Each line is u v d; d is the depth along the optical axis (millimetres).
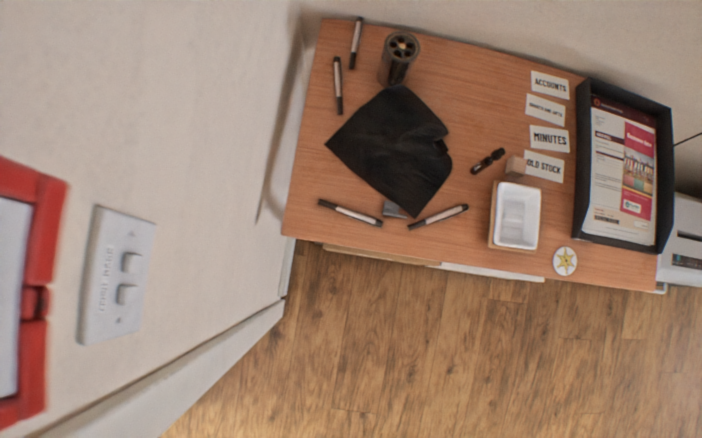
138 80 259
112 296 256
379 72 772
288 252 1372
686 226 931
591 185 779
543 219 783
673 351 1454
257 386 1442
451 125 800
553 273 772
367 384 1446
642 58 694
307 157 791
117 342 286
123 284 271
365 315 1471
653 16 565
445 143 796
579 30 686
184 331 450
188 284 445
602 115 795
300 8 832
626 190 777
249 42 514
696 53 613
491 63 816
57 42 164
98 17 192
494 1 684
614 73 787
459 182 789
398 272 1487
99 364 258
